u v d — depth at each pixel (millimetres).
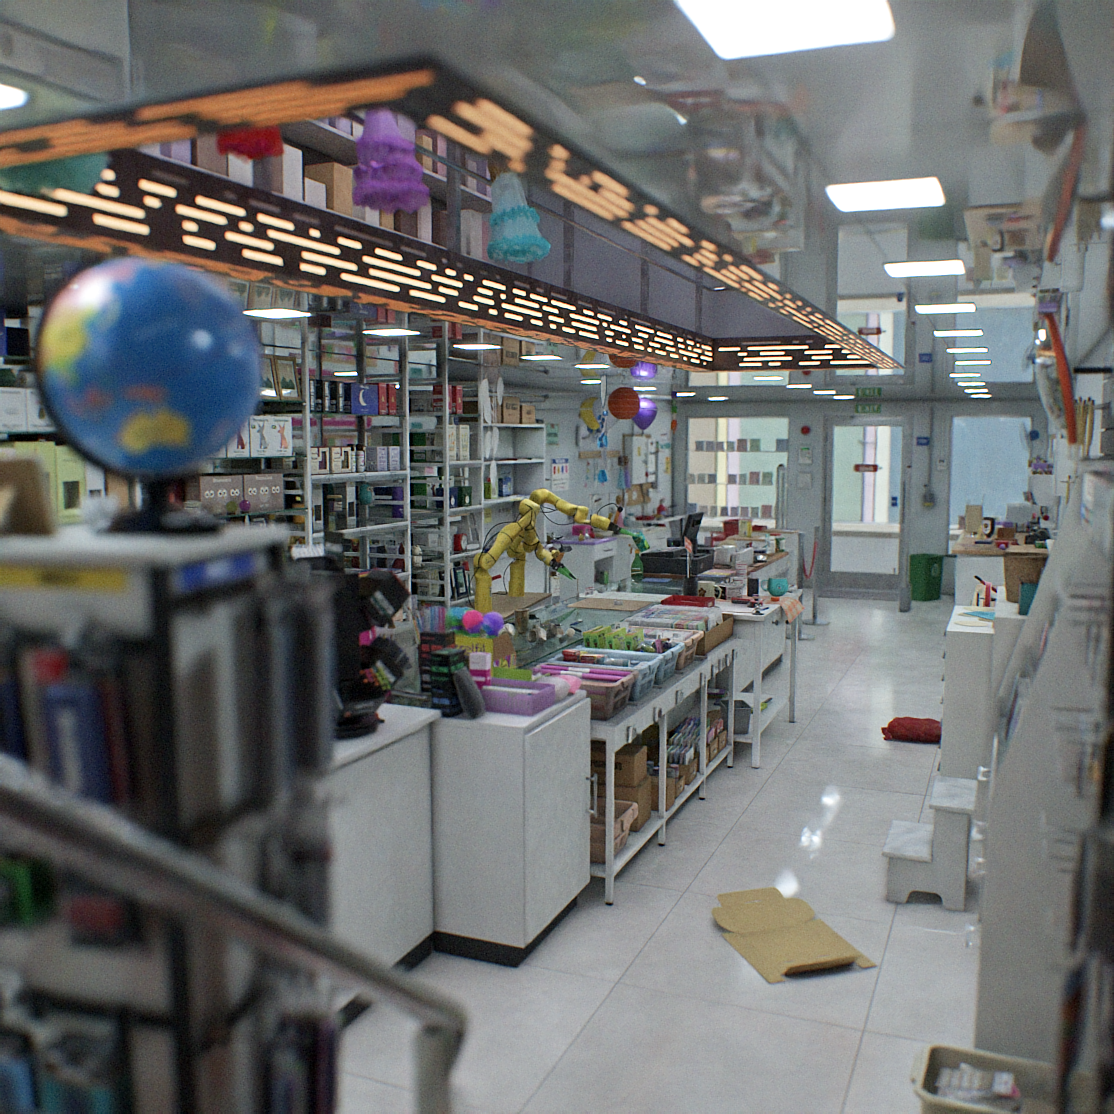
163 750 1341
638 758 4646
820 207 2146
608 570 10585
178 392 1387
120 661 1314
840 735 6601
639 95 1446
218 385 1420
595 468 11039
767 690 7798
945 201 2078
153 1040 1416
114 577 1352
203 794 1453
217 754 1487
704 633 5334
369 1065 3094
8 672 1310
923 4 1126
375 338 4967
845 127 1588
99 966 1423
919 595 12084
